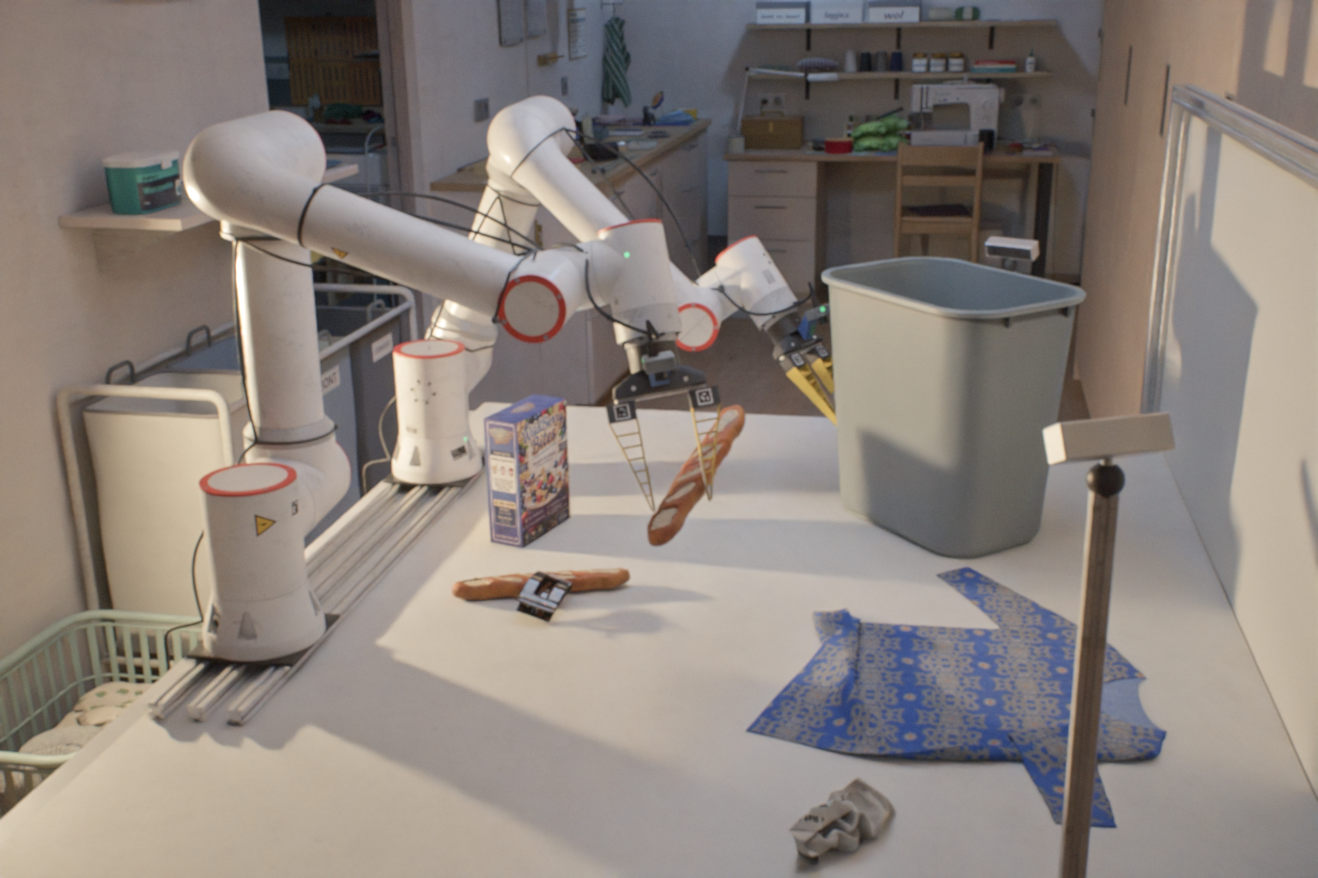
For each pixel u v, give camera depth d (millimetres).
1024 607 1897
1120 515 2218
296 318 1779
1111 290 4501
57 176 2960
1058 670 1726
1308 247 1595
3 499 2844
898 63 7097
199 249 3519
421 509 2286
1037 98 7135
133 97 3214
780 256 7031
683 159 6557
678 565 2053
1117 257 4384
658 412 2776
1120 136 4494
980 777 1504
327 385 3401
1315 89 2026
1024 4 7023
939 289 2268
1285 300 1686
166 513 3030
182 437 2955
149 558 3071
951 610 1896
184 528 3032
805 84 7351
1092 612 1074
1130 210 4118
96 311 3114
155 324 3343
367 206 1595
